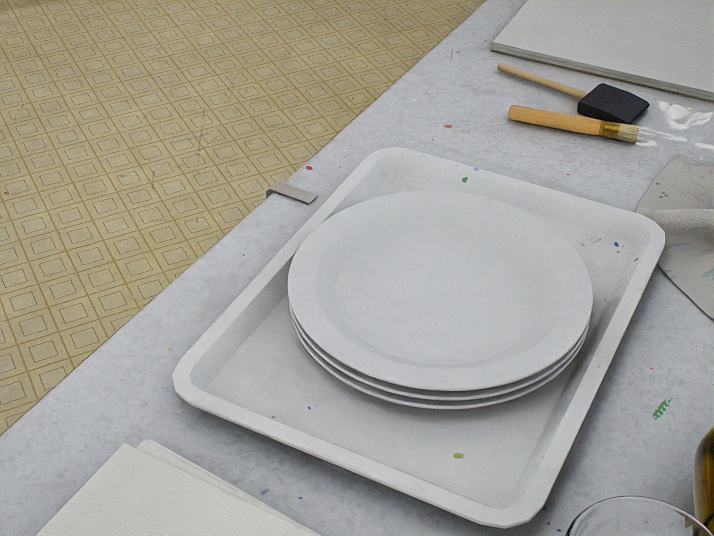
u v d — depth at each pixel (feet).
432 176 3.013
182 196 7.039
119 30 8.894
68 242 6.647
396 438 2.279
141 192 7.072
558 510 2.152
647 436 2.307
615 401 2.388
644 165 3.132
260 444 2.283
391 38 8.809
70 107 7.919
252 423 2.241
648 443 2.292
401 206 2.754
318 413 2.334
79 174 7.233
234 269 2.744
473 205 2.755
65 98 8.021
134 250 6.588
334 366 2.334
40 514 2.137
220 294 2.667
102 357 2.488
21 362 5.815
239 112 7.877
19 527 2.112
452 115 3.347
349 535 2.101
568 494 2.185
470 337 2.429
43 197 7.022
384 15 9.140
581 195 3.009
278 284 2.624
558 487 2.199
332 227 2.679
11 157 7.391
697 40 3.676
